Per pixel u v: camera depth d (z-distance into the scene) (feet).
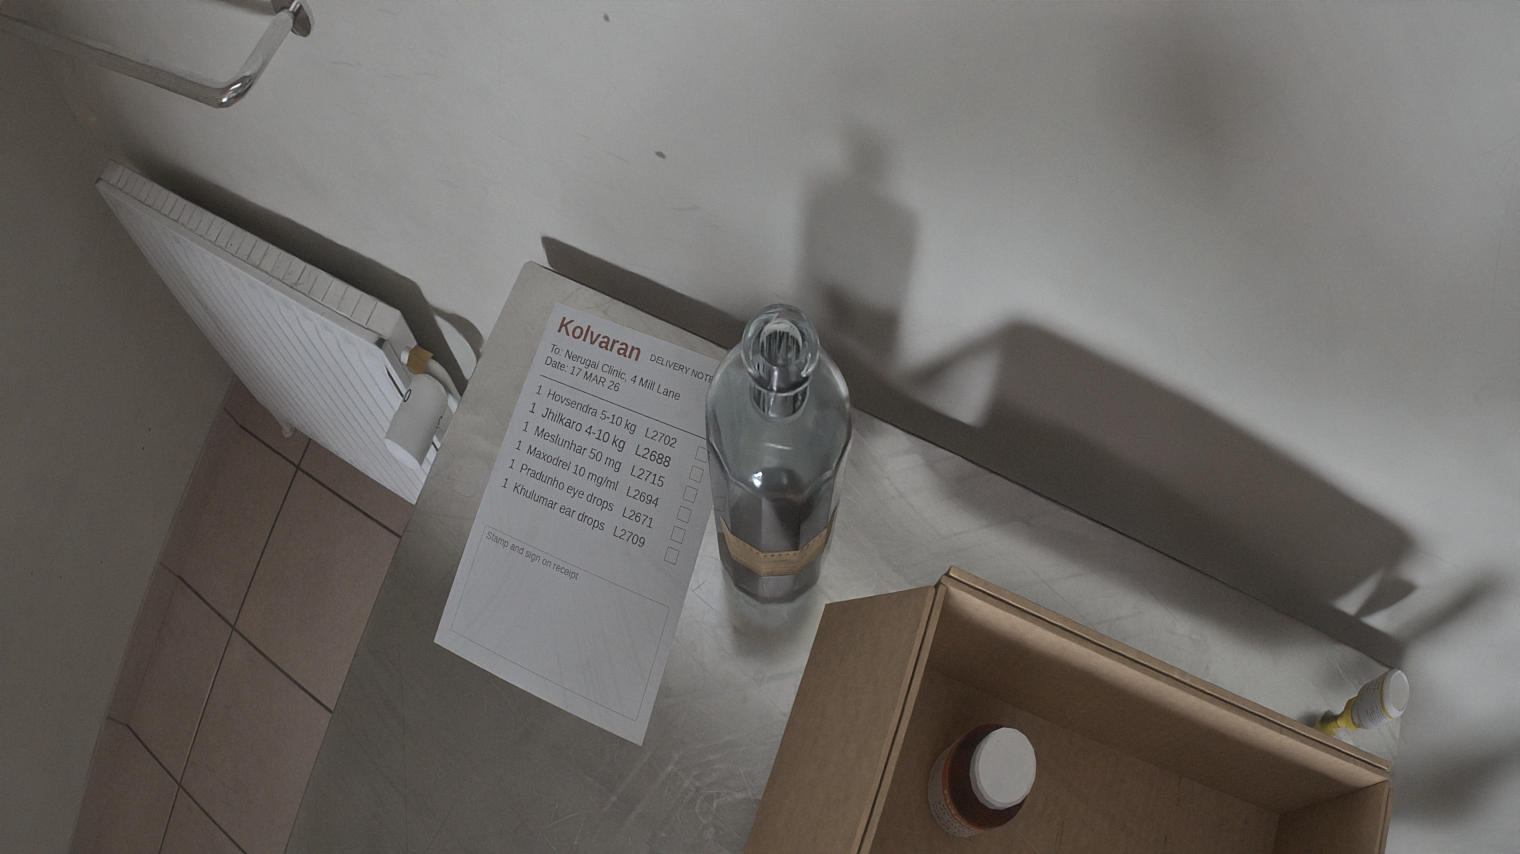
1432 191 0.834
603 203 1.841
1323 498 1.431
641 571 1.756
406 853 1.553
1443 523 1.261
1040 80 1.105
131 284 3.877
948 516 1.786
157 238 2.989
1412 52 0.725
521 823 1.581
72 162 3.188
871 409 2.012
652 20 1.351
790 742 1.464
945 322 1.633
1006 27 1.066
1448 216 0.839
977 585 1.295
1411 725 1.910
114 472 4.042
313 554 4.864
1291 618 1.674
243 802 4.306
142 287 3.975
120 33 2.202
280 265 2.673
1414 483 1.242
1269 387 1.303
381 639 1.709
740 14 1.265
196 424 4.741
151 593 4.533
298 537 4.903
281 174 2.491
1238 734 1.256
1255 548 1.683
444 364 3.150
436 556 1.774
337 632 4.695
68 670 3.816
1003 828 1.547
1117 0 0.944
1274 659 1.640
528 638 1.709
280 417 5.001
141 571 4.434
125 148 3.090
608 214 1.867
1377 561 1.471
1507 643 1.376
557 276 2.005
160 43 2.137
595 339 1.941
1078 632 1.263
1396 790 2.312
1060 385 1.608
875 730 1.250
